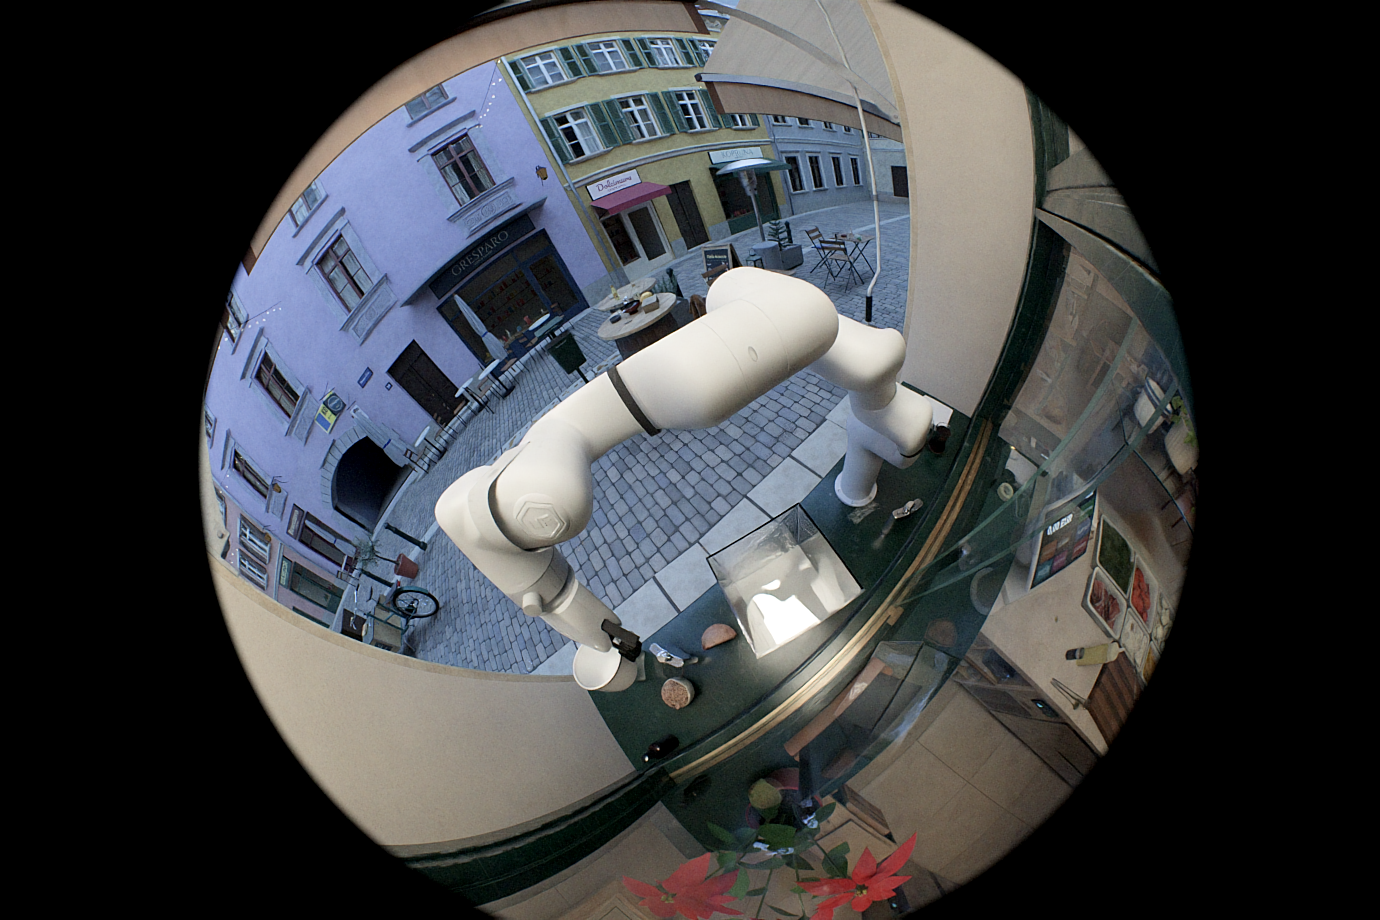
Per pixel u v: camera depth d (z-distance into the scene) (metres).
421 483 4.735
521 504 0.158
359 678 0.125
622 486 2.425
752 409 2.475
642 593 1.789
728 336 0.184
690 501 2.121
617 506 2.309
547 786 0.259
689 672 0.578
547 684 0.553
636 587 1.831
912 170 0.331
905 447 0.382
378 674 0.168
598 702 0.571
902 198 0.498
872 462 0.553
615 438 0.283
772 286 0.198
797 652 0.536
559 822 0.144
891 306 2.817
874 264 3.734
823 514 0.716
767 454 2.137
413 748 0.120
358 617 2.004
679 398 0.203
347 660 0.124
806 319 0.190
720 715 0.491
